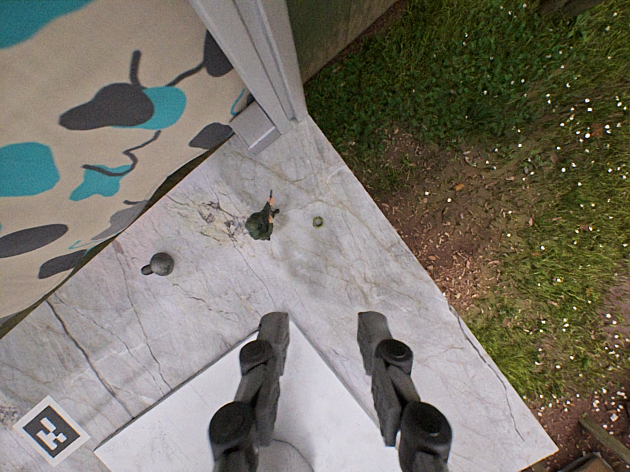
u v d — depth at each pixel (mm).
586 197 972
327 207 306
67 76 132
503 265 1042
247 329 334
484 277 1056
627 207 951
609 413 1102
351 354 331
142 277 333
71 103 148
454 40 915
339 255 313
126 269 332
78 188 218
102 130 182
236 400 79
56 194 205
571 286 1019
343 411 330
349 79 944
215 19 108
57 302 345
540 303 1054
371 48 951
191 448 352
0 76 116
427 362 326
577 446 1124
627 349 1055
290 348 322
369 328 104
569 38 911
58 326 350
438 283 1071
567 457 1142
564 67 926
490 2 902
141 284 334
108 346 350
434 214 1026
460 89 926
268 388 79
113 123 181
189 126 235
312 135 295
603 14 886
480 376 325
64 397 367
